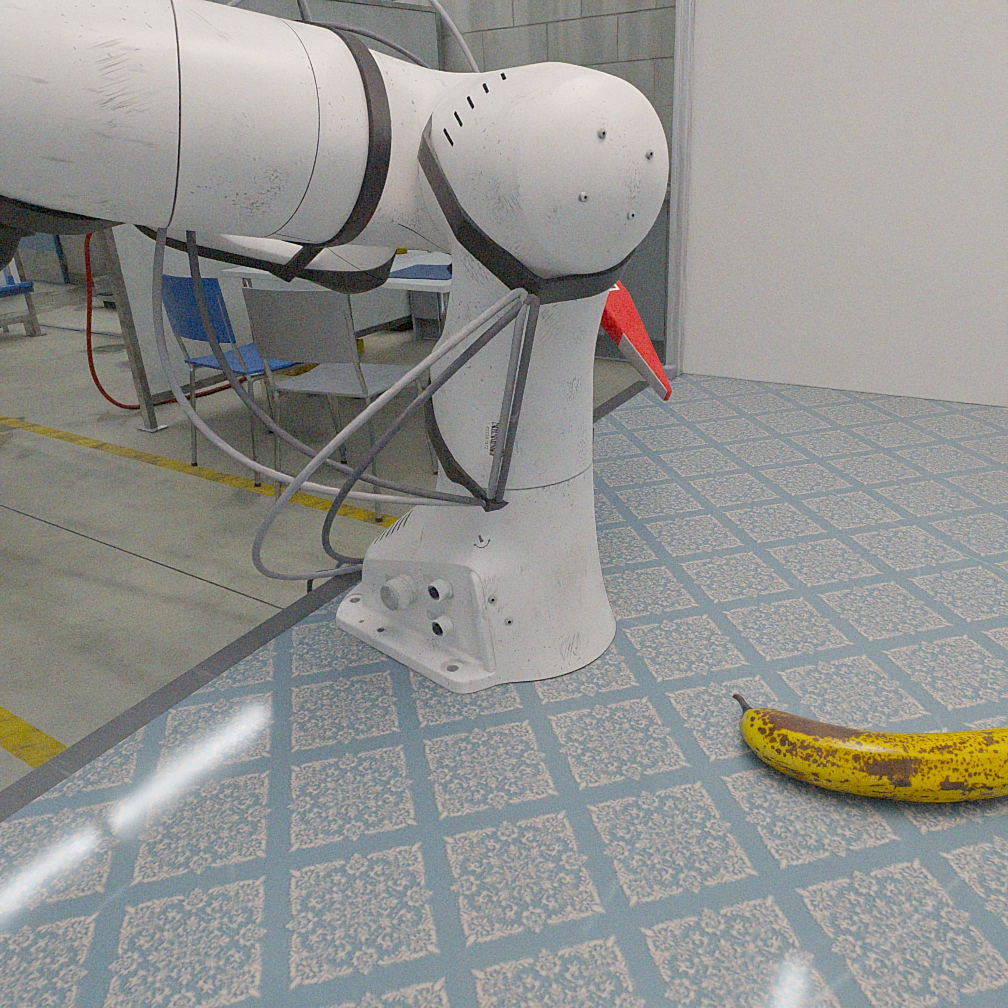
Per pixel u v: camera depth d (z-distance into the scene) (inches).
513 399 19.29
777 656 23.71
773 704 21.80
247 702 22.98
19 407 175.38
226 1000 15.04
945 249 40.75
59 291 316.79
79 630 92.93
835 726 18.97
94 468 139.73
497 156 16.53
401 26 191.16
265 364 113.35
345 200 17.47
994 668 22.73
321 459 18.27
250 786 19.99
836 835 17.77
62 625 94.09
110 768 20.81
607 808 18.79
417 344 209.46
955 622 24.83
